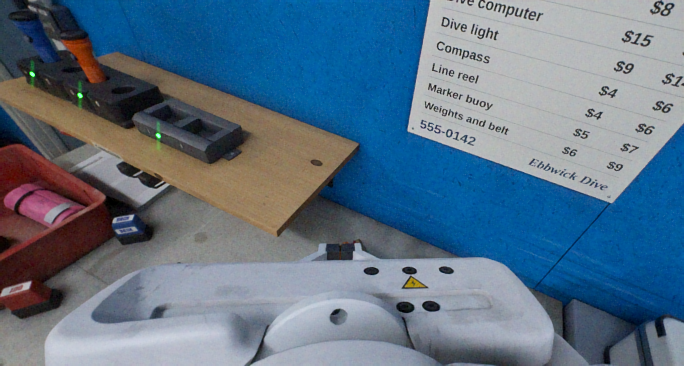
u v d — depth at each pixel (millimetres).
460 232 734
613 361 576
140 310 115
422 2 468
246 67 707
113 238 703
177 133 576
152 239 714
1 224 690
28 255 569
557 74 444
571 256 638
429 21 474
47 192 713
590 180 517
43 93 686
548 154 521
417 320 120
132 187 799
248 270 151
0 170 724
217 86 790
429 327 116
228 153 607
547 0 398
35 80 672
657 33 373
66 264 636
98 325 95
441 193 685
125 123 622
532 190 583
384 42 532
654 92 409
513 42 443
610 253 594
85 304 110
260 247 734
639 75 404
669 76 392
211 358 94
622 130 452
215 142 573
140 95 635
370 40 540
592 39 403
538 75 455
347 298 109
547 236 633
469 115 539
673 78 392
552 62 437
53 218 663
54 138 1754
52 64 673
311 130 709
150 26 761
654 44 380
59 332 93
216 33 683
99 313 104
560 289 708
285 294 133
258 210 515
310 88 663
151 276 138
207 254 703
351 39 554
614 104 436
